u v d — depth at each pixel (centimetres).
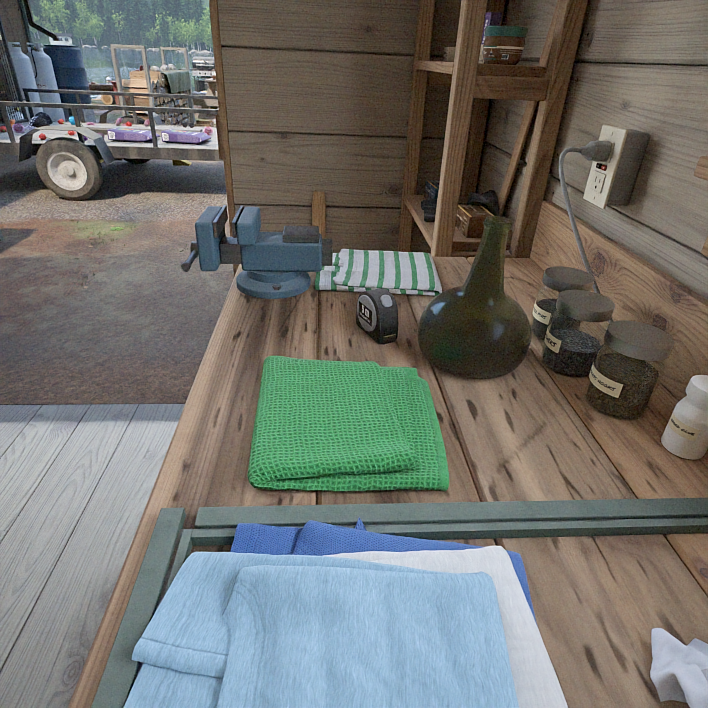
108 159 447.1
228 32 132.3
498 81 94.6
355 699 29.3
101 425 191.0
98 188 460.1
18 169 564.0
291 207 157.1
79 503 158.2
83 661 117.8
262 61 136.2
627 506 45.3
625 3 79.4
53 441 182.3
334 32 133.8
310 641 32.2
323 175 152.4
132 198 476.5
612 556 42.0
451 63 96.8
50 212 426.6
